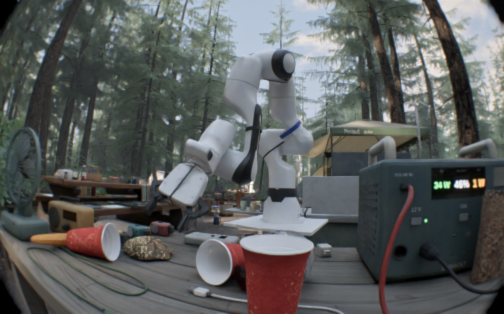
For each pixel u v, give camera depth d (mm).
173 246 568
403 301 252
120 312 217
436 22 3214
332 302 288
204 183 573
